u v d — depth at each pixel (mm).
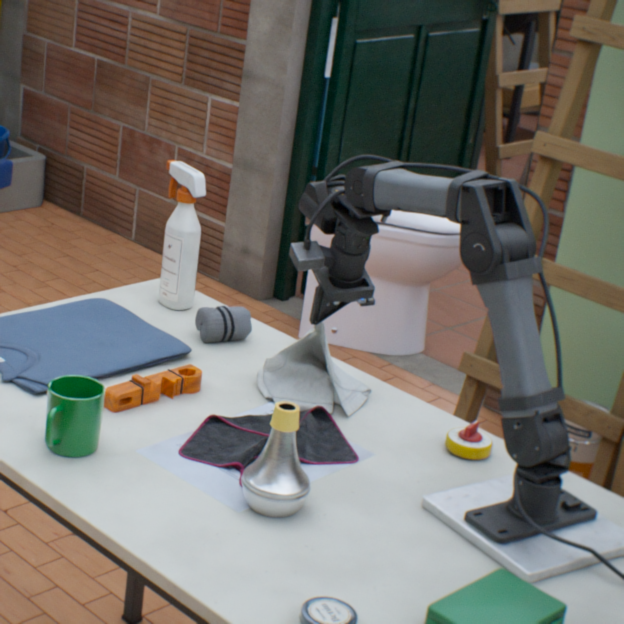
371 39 4544
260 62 4502
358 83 4567
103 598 2946
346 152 4645
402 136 4853
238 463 1942
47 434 1894
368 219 2046
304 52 4444
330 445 2048
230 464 1944
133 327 2379
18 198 5346
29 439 1978
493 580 1668
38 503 1918
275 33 4427
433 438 2109
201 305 2537
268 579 1695
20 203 5361
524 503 1837
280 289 4712
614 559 1821
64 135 5356
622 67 3518
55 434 1930
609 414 3299
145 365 2243
